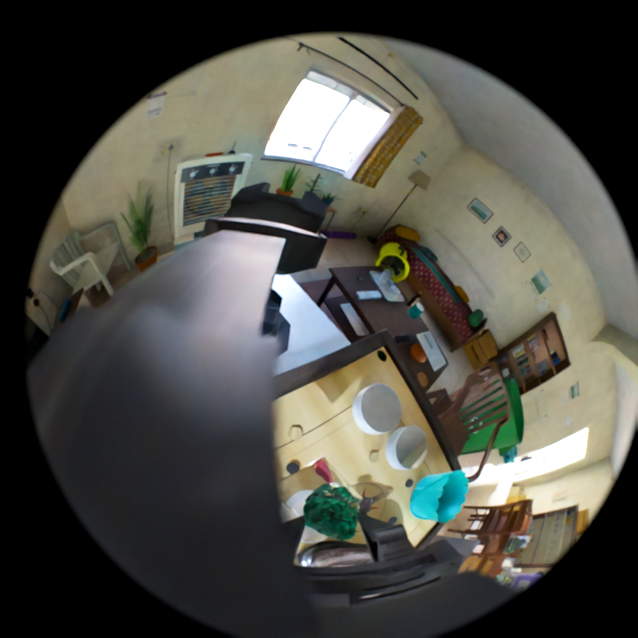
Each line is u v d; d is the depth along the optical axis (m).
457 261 2.209
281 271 0.107
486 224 1.528
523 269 1.327
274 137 0.717
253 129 0.500
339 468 0.381
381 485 0.389
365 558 0.178
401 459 0.407
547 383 1.258
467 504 1.071
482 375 0.850
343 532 0.092
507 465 1.735
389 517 0.335
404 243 2.108
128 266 0.710
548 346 1.213
